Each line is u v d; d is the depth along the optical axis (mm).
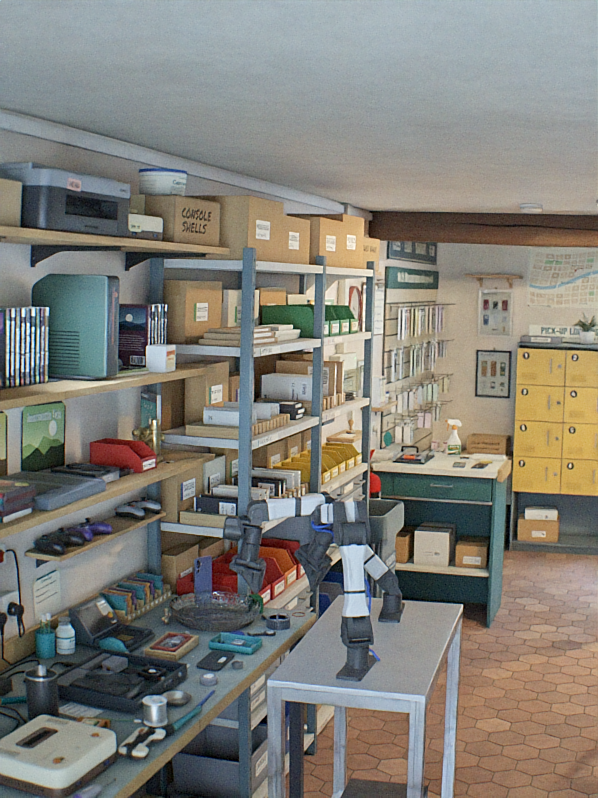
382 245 6694
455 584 6613
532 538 7979
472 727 4608
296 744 3323
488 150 3366
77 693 2464
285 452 4581
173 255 3357
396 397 6863
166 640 2930
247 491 3464
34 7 1625
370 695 2742
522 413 7917
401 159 3692
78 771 2000
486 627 6095
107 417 3298
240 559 3307
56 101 2551
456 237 6239
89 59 2048
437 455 6578
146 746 2236
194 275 3866
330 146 3388
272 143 3343
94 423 3214
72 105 2615
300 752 3322
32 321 2579
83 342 2762
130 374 2955
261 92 2426
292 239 3948
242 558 3317
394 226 6319
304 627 3244
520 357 7918
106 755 2114
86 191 2469
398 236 6314
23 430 2811
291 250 3943
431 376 8078
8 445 2740
